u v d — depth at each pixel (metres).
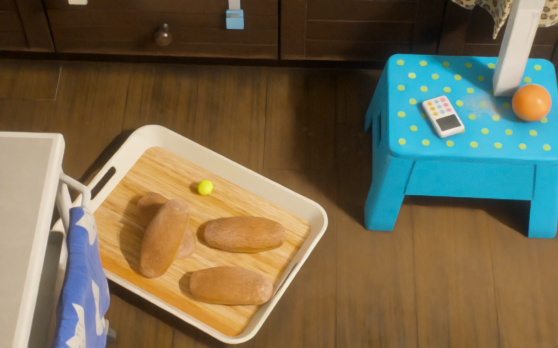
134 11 2.162
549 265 2.088
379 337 1.996
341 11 2.148
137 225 2.122
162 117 2.290
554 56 2.236
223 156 2.232
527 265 2.088
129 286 2.002
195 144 2.194
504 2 1.958
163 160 2.214
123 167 2.189
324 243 2.112
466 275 2.073
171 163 2.210
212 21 2.178
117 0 2.137
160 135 2.224
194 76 2.357
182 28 2.198
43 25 2.204
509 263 2.090
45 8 2.182
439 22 2.161
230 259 2.079
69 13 2.173
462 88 2.045
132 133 2.209
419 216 2.151
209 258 2.080
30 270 1.364
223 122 2.284
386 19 2.163
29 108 2.302
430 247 2.109
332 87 2.342
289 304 2.034
